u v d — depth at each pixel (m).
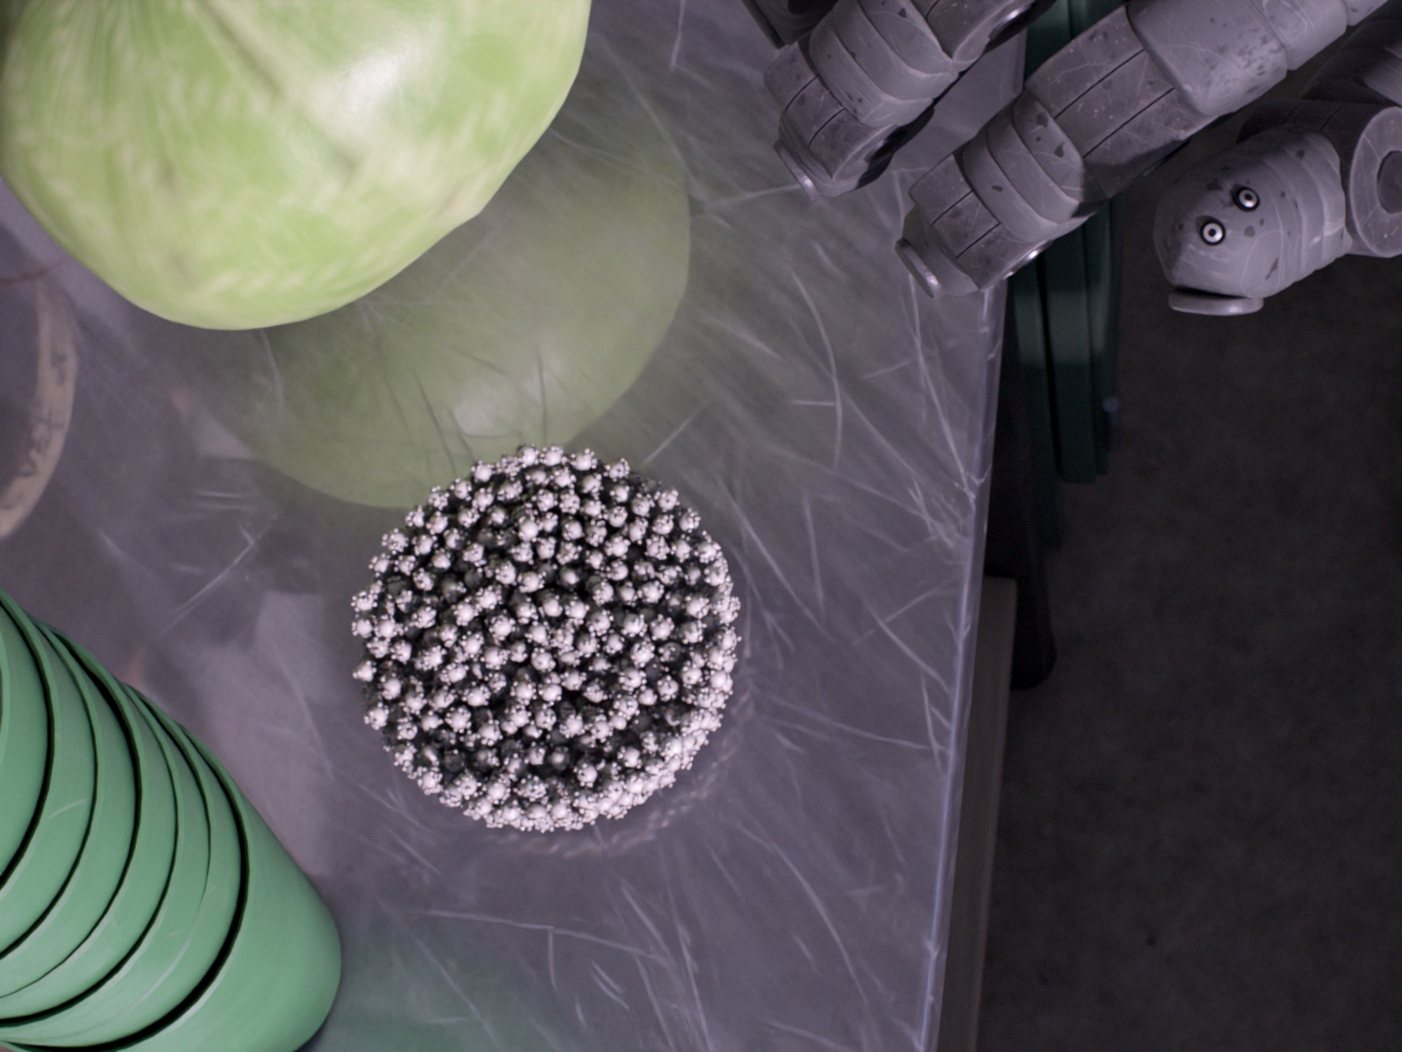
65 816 0.466
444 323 0.720
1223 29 0.375
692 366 0.706
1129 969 1.434
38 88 0.635
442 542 0.691
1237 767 1.459
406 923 0.672
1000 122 0.393
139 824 0.501
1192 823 1.453
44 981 0.495
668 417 0.703
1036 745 1.479
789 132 0.425
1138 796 1.462
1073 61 0.378
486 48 0.626
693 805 0.671
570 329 0.714
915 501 0.686
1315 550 1.489
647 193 0.723
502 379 0.712
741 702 0.677
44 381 0.732
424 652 0.666
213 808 0.548
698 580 0.668
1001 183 0.394
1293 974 1.420
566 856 0.671
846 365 0.700
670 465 0.699
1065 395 1.291
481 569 0.676
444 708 0.665
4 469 0.726
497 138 0.645
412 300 0.723
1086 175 0.386
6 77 0.644
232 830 0.565
